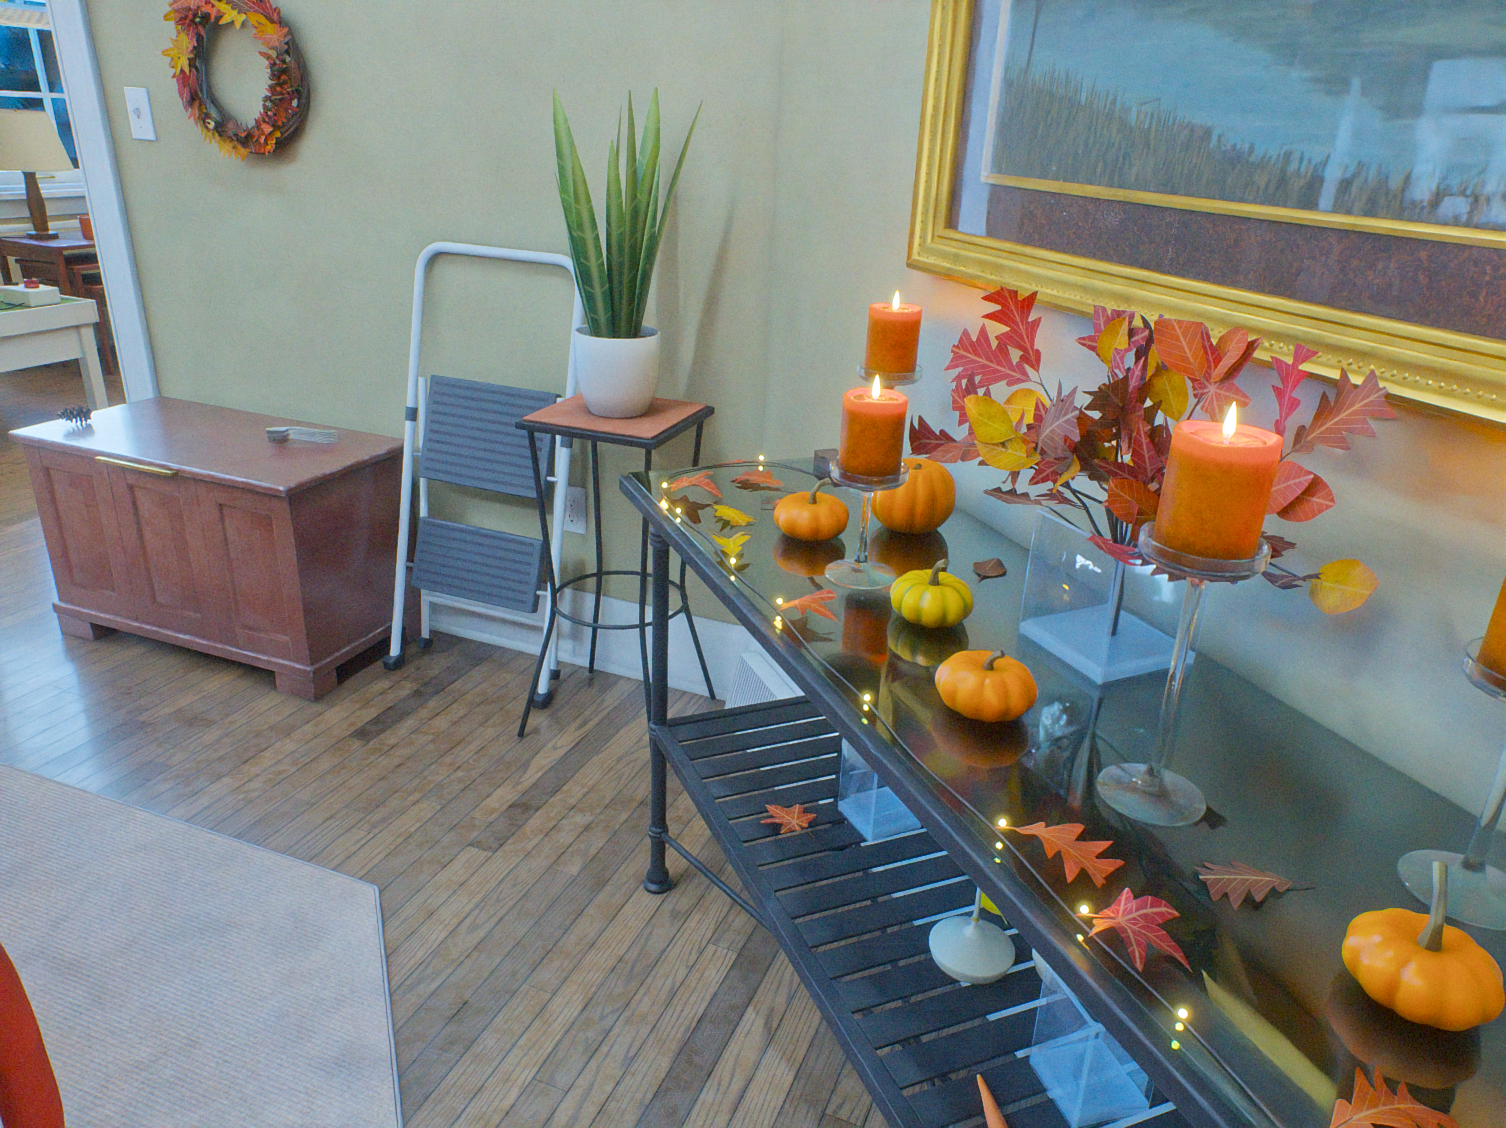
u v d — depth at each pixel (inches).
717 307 90.00
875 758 40.24
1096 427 42.39
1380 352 38.10
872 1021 49.90
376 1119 59.33
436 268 98.98
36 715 95.27
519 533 105.87
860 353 75.14
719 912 75.47
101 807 83.40
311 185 100.97
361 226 100.46
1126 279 49.34
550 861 79.74
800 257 82.02
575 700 101.04
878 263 71.54
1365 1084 25.90
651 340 83.32
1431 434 38.37
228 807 84.26
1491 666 30.87
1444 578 38.53
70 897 74.33
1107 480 45.22
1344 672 42.64
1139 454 40.90
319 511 95.47
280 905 74.21
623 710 99.74
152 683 100.92
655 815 74.97
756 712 74.61
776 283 86.48
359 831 82.12
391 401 106.16
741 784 66.65
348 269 102.67
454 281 98.74
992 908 57.06
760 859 60.13
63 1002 66.08
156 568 101.31
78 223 213.52
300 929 72.19
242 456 97.50
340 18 93.96
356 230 100.82
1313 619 43.64
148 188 108.28
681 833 83.38
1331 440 36.32
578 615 105.71
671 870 79.35
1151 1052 28.03
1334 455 41.93
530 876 78.14
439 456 99.95
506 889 76.78
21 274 205.59
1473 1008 27.69
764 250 86.82
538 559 97.96
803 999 68.53
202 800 84.96
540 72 88.81
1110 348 44.50
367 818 83.60
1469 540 37.58
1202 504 32.41
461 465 99.12
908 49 65.55
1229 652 47.79
